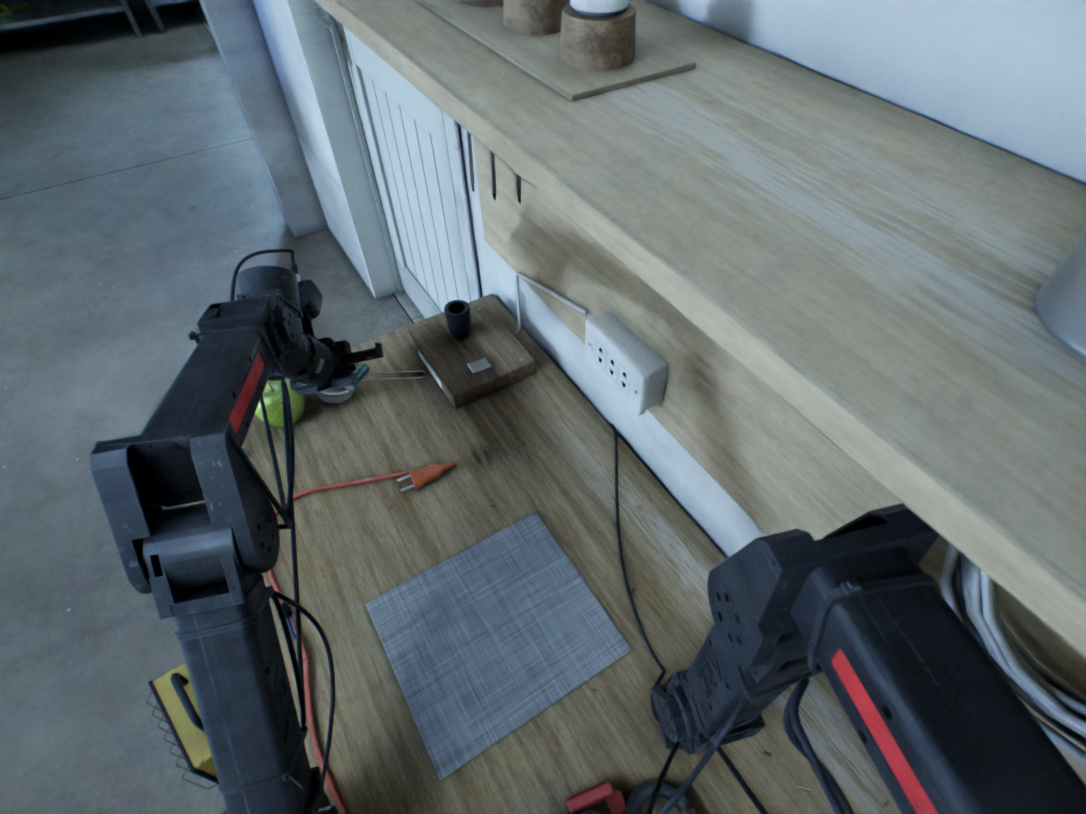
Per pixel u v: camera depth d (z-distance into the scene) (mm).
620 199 294
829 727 643
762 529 652
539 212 804
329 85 1810
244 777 454
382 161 1942
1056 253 262
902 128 344
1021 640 426
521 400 956
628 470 865
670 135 339
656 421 798
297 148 2451
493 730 640
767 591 292
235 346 529
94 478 397
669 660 689
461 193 1078
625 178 308
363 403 953
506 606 730
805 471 552
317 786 513
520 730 642
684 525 805
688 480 787
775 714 651
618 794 586
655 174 310
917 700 236
